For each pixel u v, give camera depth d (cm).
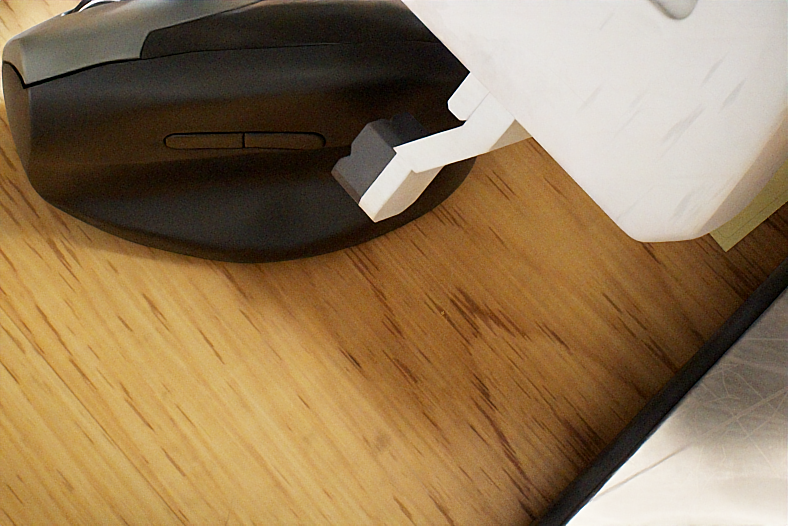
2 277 45.8
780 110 34.8
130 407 44.7
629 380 45.6
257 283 46.1
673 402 42.3
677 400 42.3
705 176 35.5
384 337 45.7
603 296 46.4
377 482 44.4
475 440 44.9
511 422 45.1
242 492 44.1
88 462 44.2
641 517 40.8
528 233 47.0
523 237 46.9
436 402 45.2
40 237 46.2
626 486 41.1
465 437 44.9
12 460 44.1
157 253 46.3
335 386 45.2
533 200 47.3
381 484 44.3
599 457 42.0
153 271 46.1
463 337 45.8
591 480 41.5
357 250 46.6
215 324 45.6
